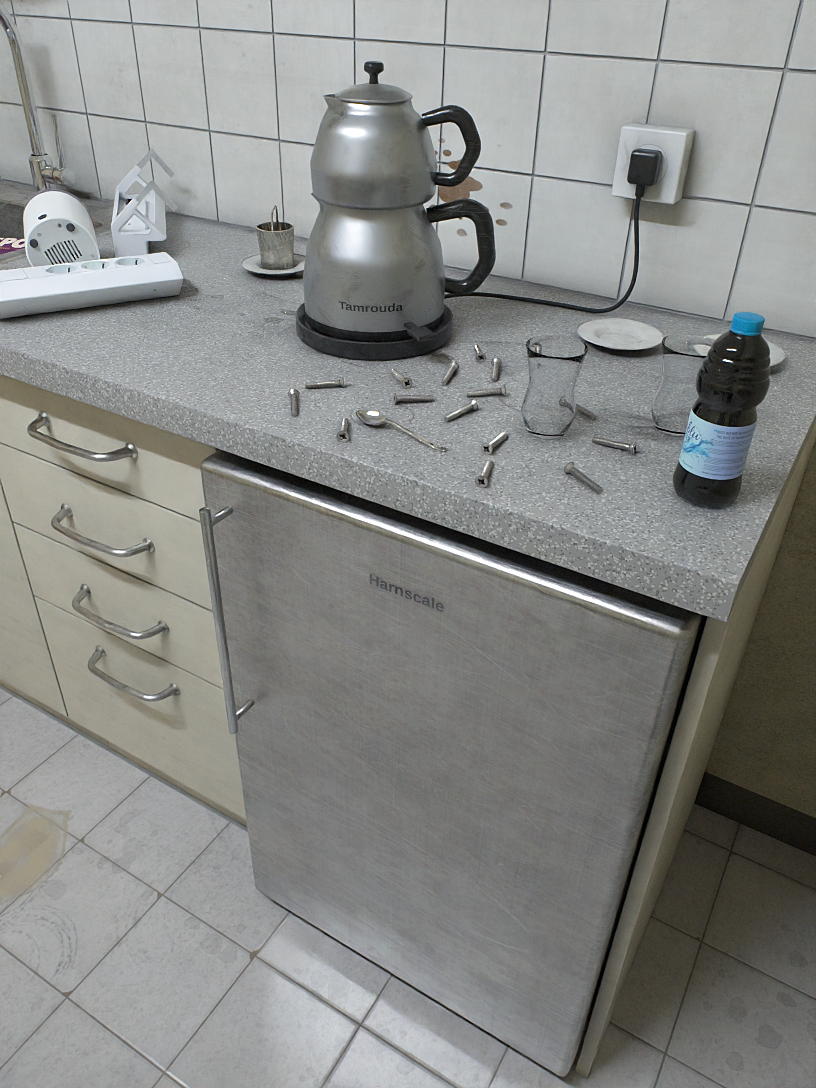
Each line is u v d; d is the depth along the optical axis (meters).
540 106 1.135
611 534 0.706
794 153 1.006
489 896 1.033
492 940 1.076
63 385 0.989
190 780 1.397
